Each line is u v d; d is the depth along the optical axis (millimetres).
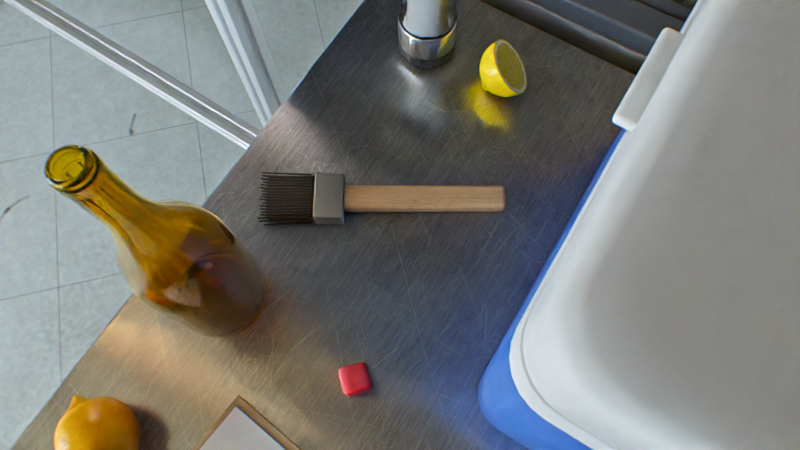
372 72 684
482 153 646
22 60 1779
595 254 253
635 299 244
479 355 572
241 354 575
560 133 653
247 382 566
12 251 1570
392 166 642
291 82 1738
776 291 244
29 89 1743
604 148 646
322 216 600
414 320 584
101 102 1724
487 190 613
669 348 237
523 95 670
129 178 1639
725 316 241
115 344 581
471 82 677
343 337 579
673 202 258
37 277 1545
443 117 662
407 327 582
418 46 649
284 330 583
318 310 589
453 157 645
